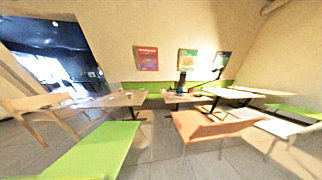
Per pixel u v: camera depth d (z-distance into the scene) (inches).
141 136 33.08
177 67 59.18
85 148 16.42
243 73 65.84
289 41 42.82
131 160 23.71
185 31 47.45
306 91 39.03
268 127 22.69
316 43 35.85
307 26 37.63
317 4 35.05
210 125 10.87
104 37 42.93
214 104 48.18
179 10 41.84
